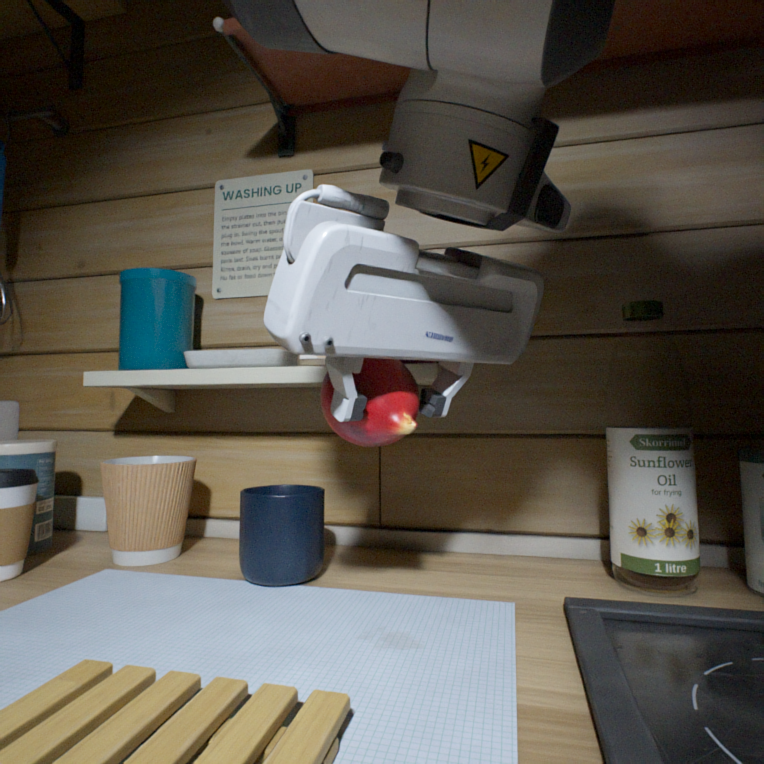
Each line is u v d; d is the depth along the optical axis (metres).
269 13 0.221
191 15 0.779
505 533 0.616
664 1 0.530
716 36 0.581
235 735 0.241
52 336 0.790
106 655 0.358
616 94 0.622
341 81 0.659
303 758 0.225
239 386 0.642
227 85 0.753
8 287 0.819
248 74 0.746
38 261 0.808
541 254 0.627
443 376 0.389
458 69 0.230
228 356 0.600
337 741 0.253
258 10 0.221
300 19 0.221
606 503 0.586
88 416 0.762
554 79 0.238
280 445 0.686
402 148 0.294
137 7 0.805
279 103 0.694
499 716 0.285
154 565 0.567
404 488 0.642
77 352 0.784
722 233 0.581
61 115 0.822
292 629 0.400
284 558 0.487
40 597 0.469
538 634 0.390
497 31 0.201
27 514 0.530
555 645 0.372
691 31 0.573
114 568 0.556
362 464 0.657
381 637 0.385
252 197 0.725
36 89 0.839
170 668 0.340
